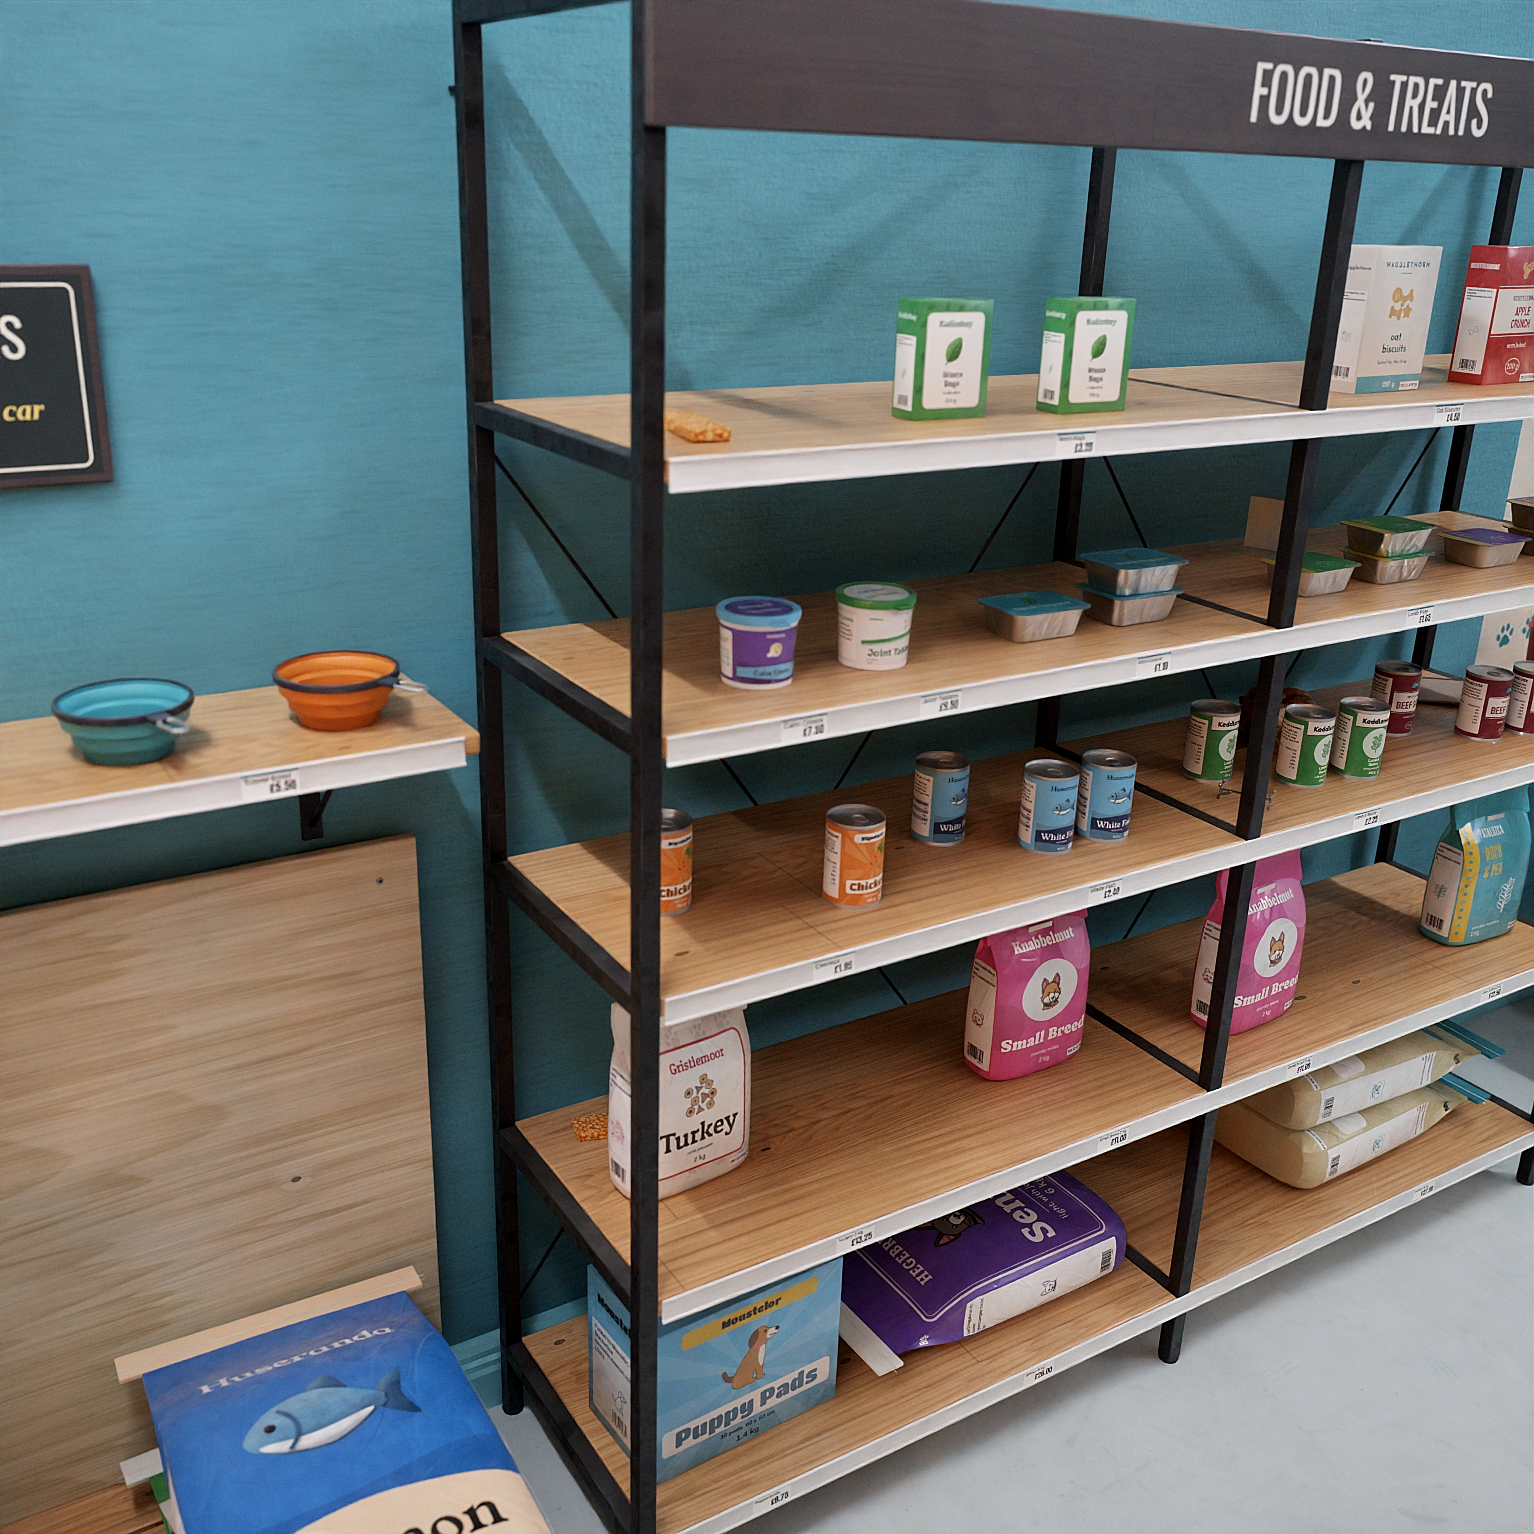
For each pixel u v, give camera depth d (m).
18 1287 1.839
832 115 1.427
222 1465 1.660
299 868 1.860
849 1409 2.154
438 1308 2.181
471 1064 2.125
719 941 1.796
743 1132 2.031
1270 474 2.603
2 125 1.495
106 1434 1.964
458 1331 2.260
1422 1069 2.710
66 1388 1.914
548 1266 2.312
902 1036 2.383
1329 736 2.292
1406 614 2.150
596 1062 2.239
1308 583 2.163
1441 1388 2.406
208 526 1.715
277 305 1.681
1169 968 2.616
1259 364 2.418
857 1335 2.216
